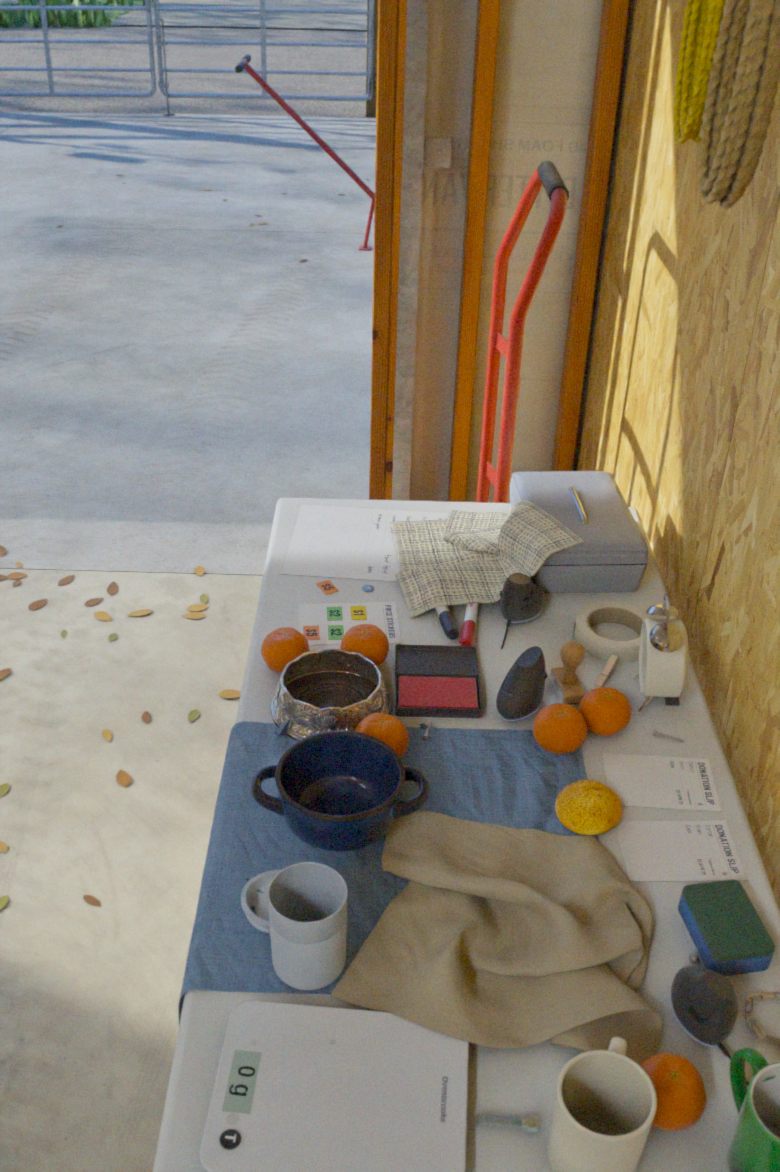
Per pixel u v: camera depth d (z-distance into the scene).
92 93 8.390
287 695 1.363
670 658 1.368
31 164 7.031
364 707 1.356
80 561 3.081
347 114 8.616
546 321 2.559
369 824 1.170
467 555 1.708
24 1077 1.774
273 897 1.048
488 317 2.555
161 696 2.599
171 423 3.834
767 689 1.318
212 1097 0.948
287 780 1.238
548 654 1.526
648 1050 1.014
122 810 2.286
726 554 1.491
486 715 1.415
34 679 2.639
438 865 1.169
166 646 2.762
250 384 4.129
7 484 3.444
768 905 1.163
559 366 2.618
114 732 2.488
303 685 1.447
